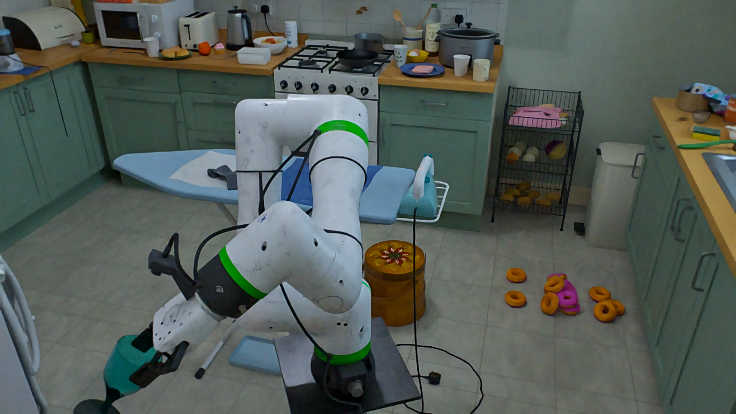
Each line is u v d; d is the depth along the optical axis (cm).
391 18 351.0
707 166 208.7
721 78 320.8
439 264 315.9
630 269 311.6
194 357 253.7
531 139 363.9
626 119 343.7
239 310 91.8
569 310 276.9
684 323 197.4
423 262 266.4
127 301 287.9
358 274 99.7
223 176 208.7
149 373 91.0
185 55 338.3
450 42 312.8
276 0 364.0
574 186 370.6
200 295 92.4
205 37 350.8
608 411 227.6
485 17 337.0
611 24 322.4
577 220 357.2
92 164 377.6
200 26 345.8
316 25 364.8
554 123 326.3
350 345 131.6
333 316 127.6
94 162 379.2
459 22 336.8
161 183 204.1
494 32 315.8
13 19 351.5
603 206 318.2
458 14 337.2
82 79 359.7
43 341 262.7
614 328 270.2
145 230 347.1
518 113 335.5
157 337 91.6
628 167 304.7
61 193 354.4
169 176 208.9
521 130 359.7
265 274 89.6
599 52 330.6
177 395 234.9
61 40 366.5
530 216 361.5
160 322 94.1
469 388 238.0
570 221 356.1
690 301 194.2
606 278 304.5
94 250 328.2
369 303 131.4
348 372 131.4
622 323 273.3
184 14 361.9
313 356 140.0
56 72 338.9
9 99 310.9
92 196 385.1
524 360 252.0
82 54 351.9
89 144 372.7
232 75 331.4
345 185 111.7
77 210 368.5
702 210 187.3
